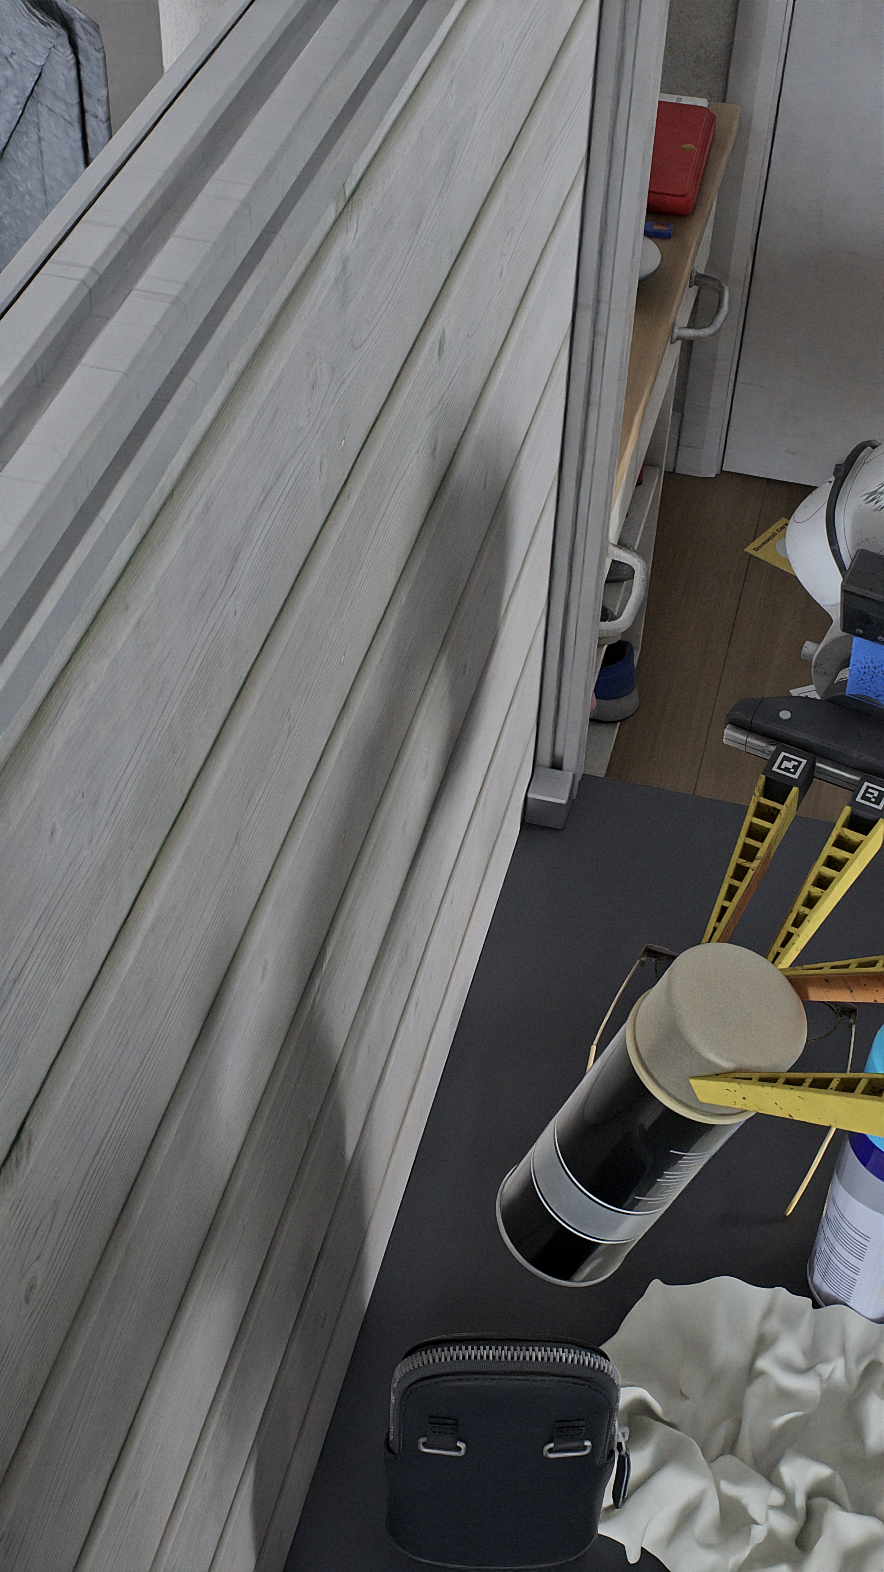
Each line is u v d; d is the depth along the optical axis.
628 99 1.013
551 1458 0.878
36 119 0.598
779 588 2.785
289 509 0.587
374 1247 1.047
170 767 0.520
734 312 2.780
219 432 0.505
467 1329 1.056
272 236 0.423
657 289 1.796
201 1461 0.727
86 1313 0.543
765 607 2.753
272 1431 0.858
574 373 1.121
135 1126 0.555
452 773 0.992
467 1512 0.912
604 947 1.253
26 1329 0.494
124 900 0.504
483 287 0.819
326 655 0.671
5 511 0.320
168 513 0.478
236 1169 0.690
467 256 0.773
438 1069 1.159
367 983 0.872
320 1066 0.803
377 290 0.641
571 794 1.330
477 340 0.829
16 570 0.316
